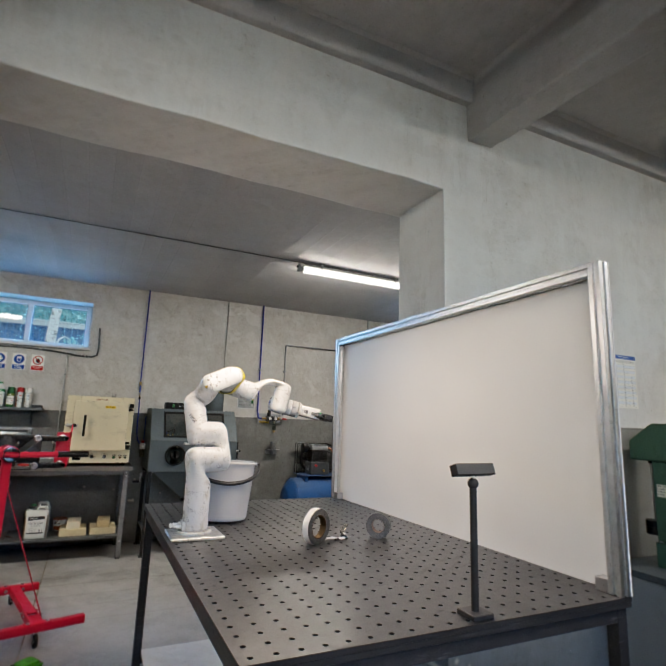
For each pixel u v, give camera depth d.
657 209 3.192
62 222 3.812
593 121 2.833
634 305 2.935
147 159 2.832
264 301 6.125
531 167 2.724
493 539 1.808
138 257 4.592
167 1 1.943
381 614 1.155
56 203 3.470
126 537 5.314
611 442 1.401
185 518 1.839
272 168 2.284
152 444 4.956
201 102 1.940
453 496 2.028
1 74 1.711
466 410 2.015
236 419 6.019
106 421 4.789
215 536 1.816
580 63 1.956
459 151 2.505
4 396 5.033
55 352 5.290
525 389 1.751
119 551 4.701
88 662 2.713
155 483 5.519
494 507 1.821
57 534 4.716
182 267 4.851
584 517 1.492
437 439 2.162
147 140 2.091
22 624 2.866
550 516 1.600
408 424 2.372
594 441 1.490
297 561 1.567
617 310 2.859
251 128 2.017
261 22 2.077
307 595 1.264
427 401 2.257
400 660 1.034
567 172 2.853
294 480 5.781
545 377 1.678
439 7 2.089
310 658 0.943
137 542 5.261
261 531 1.971
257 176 2.364
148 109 1.872
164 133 2.031
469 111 2.549
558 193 2.790
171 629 3.171
